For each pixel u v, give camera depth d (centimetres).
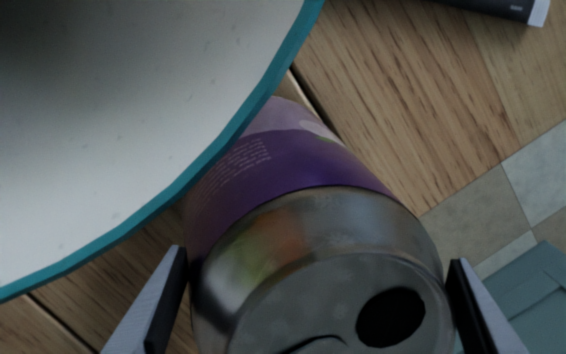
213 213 13.5
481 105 23.9
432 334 12.5
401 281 11.7
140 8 15.8
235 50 13.1
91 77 16.1
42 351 23.9
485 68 23.3
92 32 16.2
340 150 15.5
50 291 22.9
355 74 22.1
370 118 23.0
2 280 13.0
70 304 23.3
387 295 11.6
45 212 14.0
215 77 13.3
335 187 12.3
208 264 12.1
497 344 10.5
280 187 12.5
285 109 18.6
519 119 24.6
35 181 14.8
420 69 22.6
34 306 23.0
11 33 16.7
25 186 14.8
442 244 122.0
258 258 11.2
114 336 10.6
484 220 121.9
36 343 23.7
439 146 24.3
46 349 23.9
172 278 12.4
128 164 13.8
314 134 16.2
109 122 15.0
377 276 11.5
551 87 24.3
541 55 23.6
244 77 12.6
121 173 13.8
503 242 125.6
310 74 21.7
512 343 10.5
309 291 11.2
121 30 16.0
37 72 16.4
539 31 23.1
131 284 23.6
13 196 14.6
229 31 13.5
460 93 23.5
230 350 10.9
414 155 24.2
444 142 24.2
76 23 16.3
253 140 15.8
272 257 11.1
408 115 23.3
